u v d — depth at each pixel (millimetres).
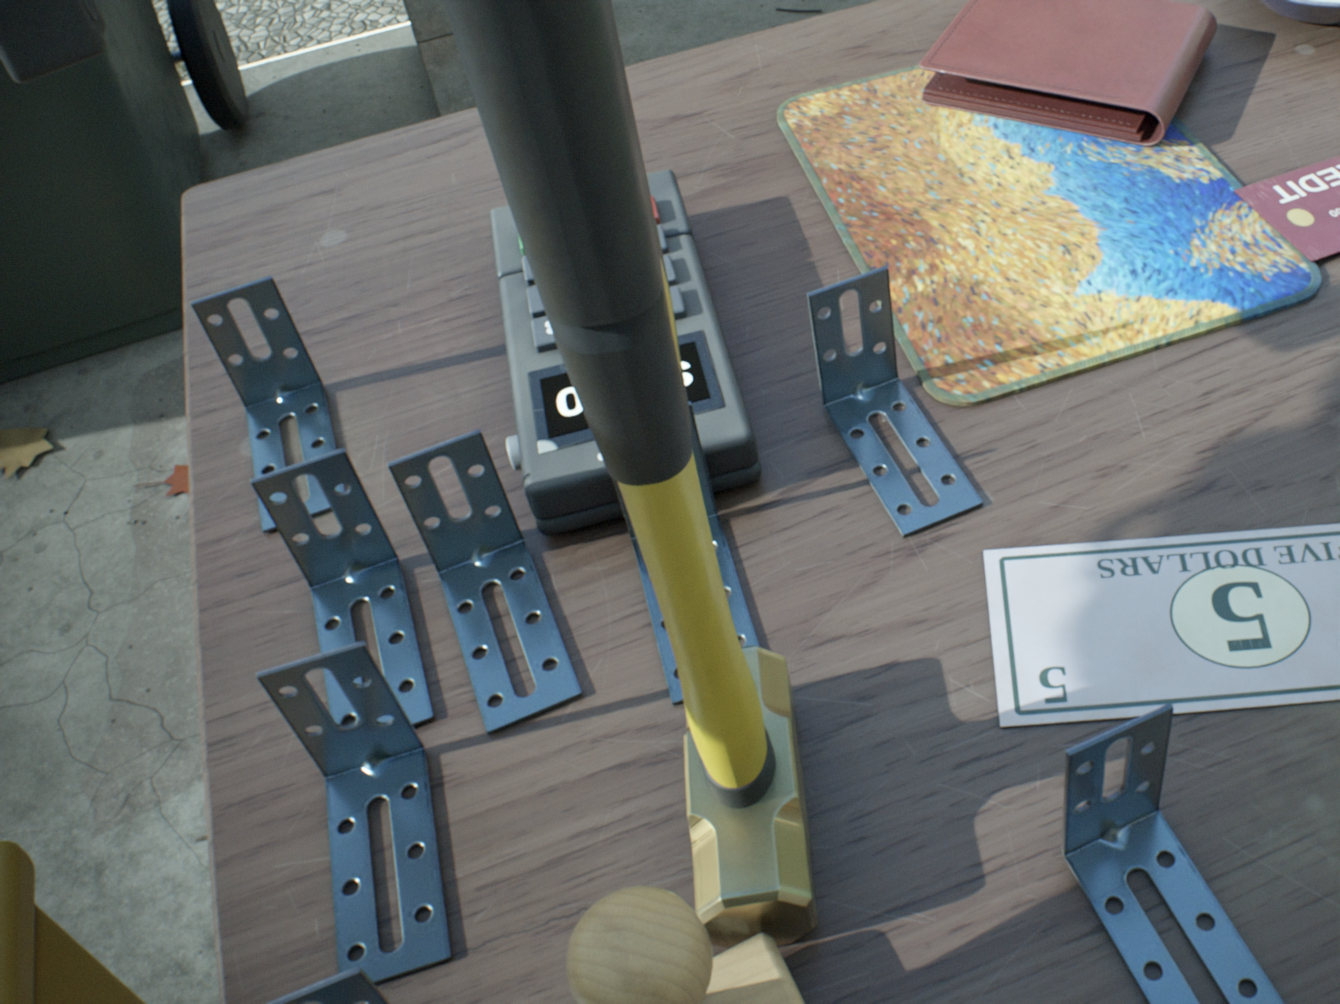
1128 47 634
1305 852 369
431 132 653
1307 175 590
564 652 427
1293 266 547
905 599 439
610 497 456
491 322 548
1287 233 560
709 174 616
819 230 582
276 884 374
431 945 357
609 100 213
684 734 406
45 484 1540
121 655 1357
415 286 567
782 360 524
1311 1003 338
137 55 1680
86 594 1417
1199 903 358
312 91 2152
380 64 2202
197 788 1241
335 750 390
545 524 456
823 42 696
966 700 410
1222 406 495
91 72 1482
